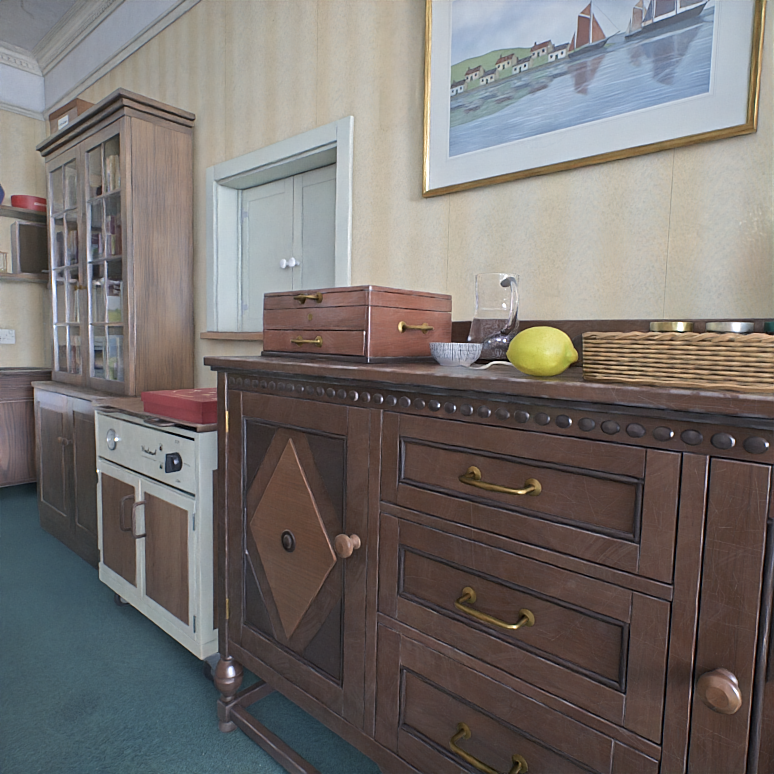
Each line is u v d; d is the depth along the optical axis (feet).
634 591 2.143
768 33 3.065
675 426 2.009
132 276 6.647
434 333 3.976
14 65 10.551
